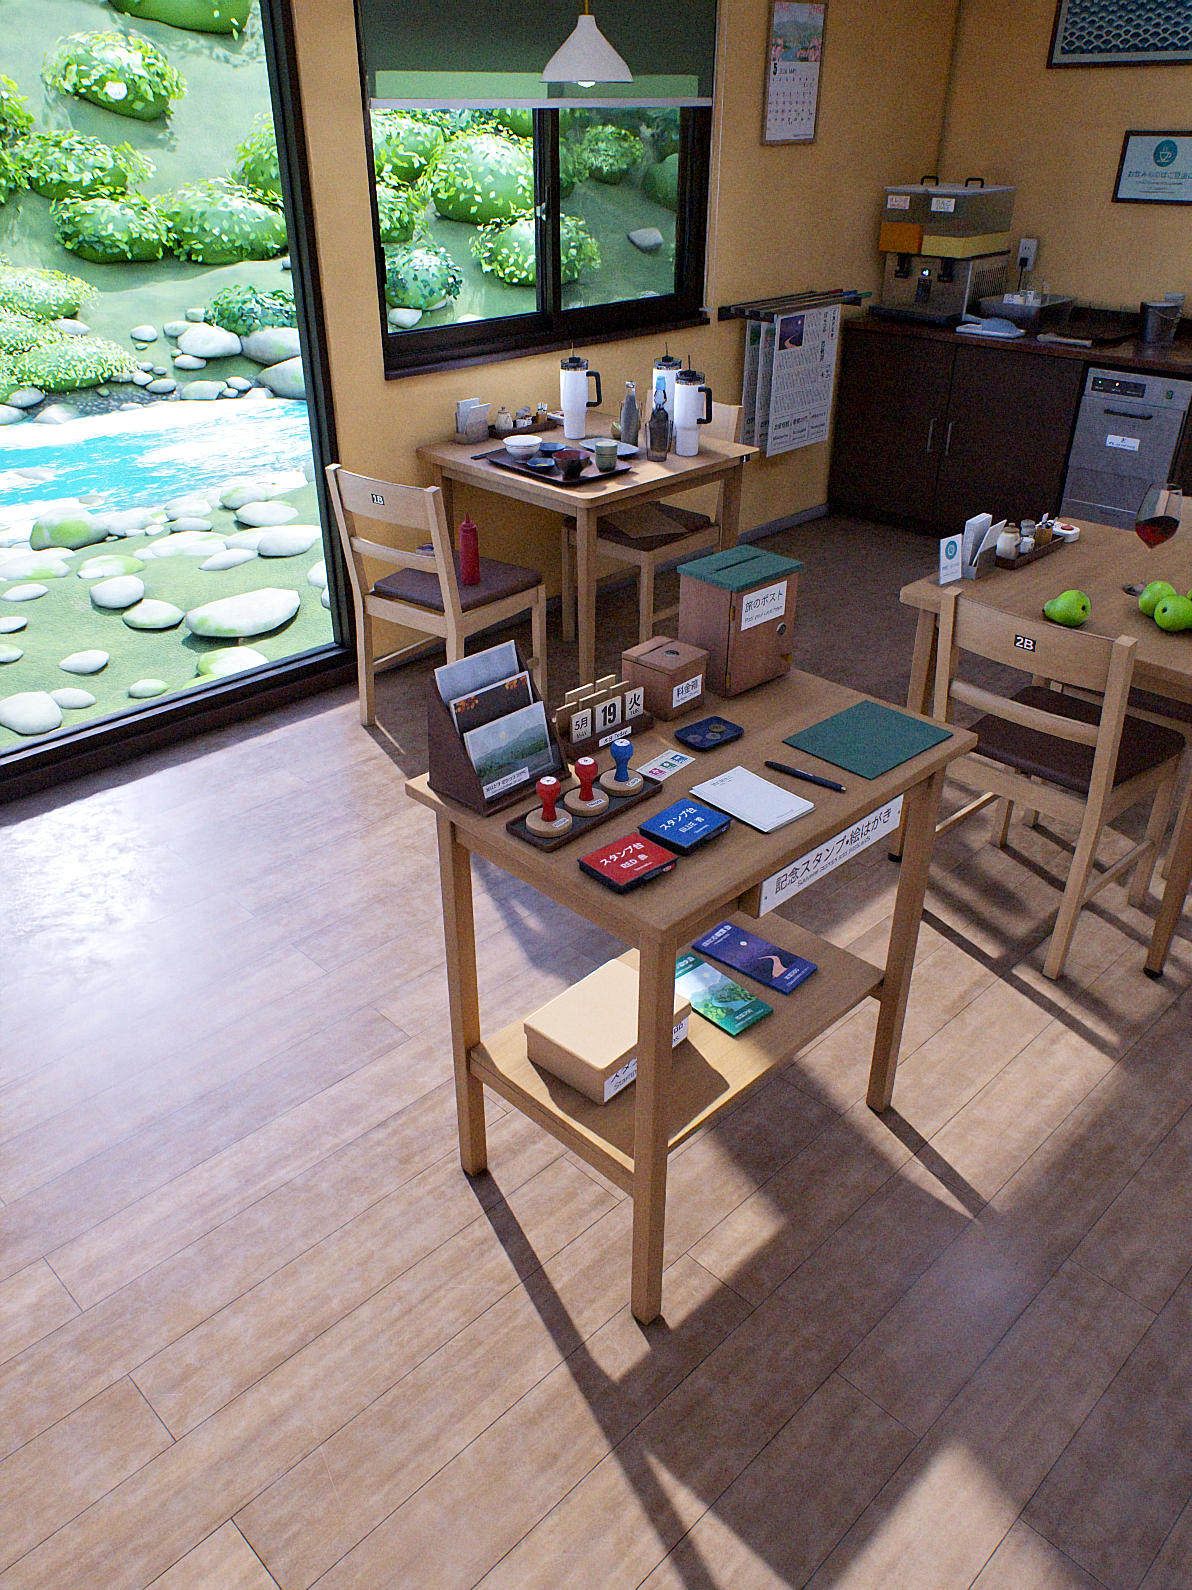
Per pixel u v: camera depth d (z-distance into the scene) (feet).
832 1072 7.928
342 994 8.611
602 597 15.450
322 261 11.263
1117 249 16.124
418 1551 5.344
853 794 5.821
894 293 17.127
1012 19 16.085
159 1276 6.570
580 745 6.092
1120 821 10.677
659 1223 5.986
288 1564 5.301
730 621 6.521
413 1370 6.085
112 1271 6.600
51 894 9.693
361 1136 7.439
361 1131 7.475
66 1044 8.166
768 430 15.724
